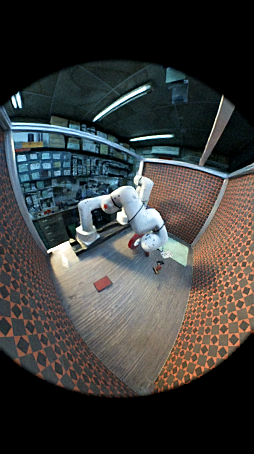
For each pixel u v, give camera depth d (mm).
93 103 434
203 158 264
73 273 381
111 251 558
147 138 1320
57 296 249
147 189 529
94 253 525
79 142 1133
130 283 376
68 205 1357
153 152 1660
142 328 191
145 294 325
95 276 391
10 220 141
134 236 518
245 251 97
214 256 267
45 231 1111
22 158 550
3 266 69
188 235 675
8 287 59
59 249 500
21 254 156
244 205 132
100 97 347
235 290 78
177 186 606
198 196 501
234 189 204
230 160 570
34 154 654
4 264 74
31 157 646
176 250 600
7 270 76
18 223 193
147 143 1634
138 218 279
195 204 544
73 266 417
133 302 292
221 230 282
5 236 104
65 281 331
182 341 102
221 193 335
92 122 876
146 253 531
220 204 355
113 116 738
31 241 278
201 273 307
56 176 1126
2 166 88
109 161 1836
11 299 51
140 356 98
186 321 168
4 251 87
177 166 526
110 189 2097
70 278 353
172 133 877
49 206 1283
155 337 153
